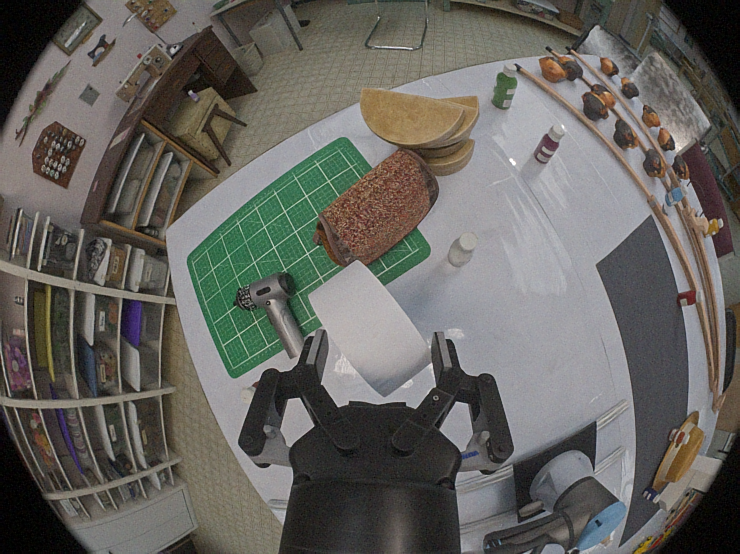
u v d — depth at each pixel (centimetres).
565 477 25.2
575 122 42.6
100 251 76.0
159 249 143.2
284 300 43.4
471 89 47.7
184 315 50.3
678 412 24.4
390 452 10.6
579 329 37.1
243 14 131.9
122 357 101.8
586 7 84.2
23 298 28.1
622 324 34.9
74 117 44.5
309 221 47.8
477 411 14.4
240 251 49.4
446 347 17.2
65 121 38.7
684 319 29.8
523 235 41.5
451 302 42.0
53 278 45.6
